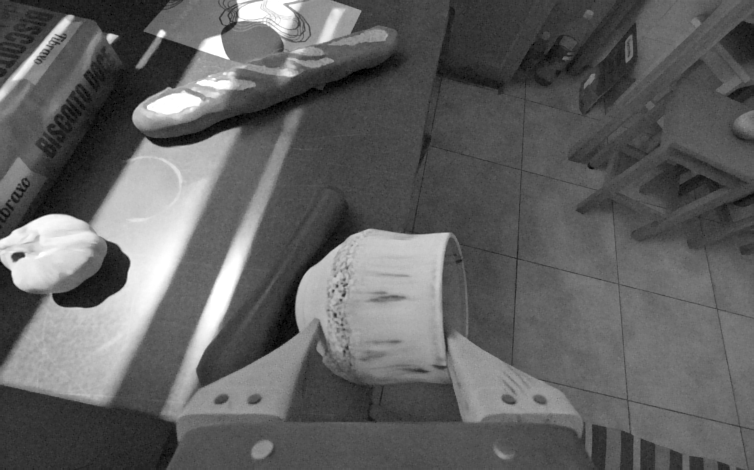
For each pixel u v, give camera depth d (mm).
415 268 171
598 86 1499
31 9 254
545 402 118
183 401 218
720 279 1357
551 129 1538
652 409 1122
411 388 1042
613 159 1298
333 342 175
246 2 360
